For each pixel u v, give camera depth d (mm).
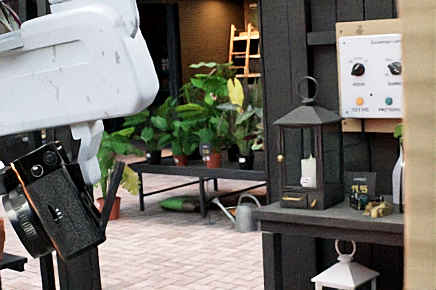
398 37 2145
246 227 6051
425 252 121
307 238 2532
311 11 2450
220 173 6445
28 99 479
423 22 116
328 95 2451
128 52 451
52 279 3554
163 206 7193
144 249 5667
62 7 466
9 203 497
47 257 3528
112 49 450
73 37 455
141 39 473
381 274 2402
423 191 120
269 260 2204
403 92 121
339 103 2373
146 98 462
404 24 119
